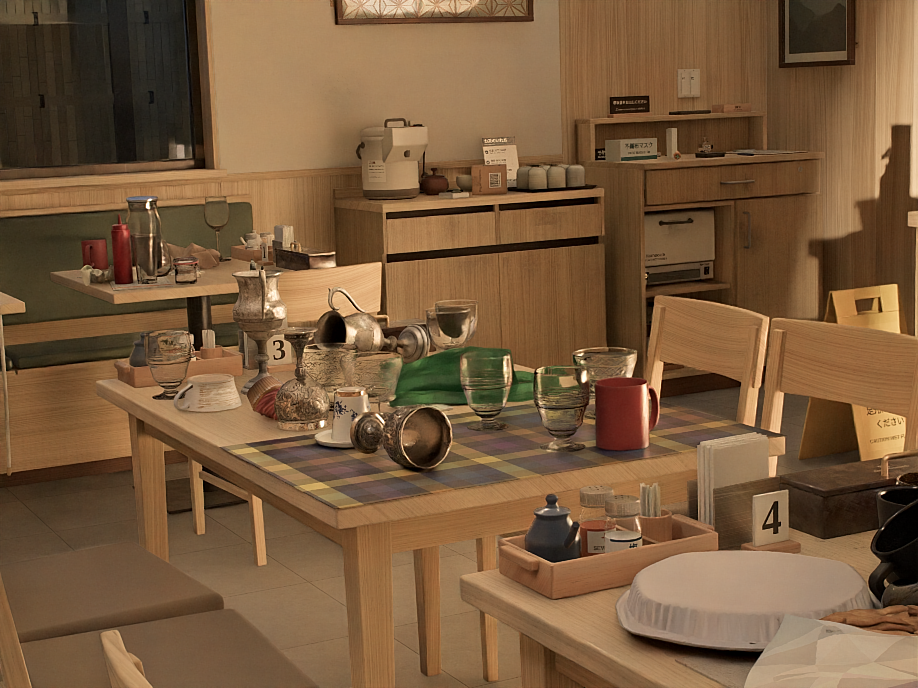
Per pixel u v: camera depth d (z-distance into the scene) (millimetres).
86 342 5576
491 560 3436
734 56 7033
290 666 2358
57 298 5715
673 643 1581
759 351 3167
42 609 2666
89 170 5897
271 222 6141
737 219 6535
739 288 6583
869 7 6505
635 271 6408
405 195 6052
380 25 6248
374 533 2223
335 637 3800
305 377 2668
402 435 2389
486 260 6075
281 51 6076
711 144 7001
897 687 1291
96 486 5377
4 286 5624
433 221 5952
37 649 2472
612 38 6736
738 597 1569
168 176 5902
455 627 3839
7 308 4484
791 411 6172
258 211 6111
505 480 2256
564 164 6348
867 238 6657
